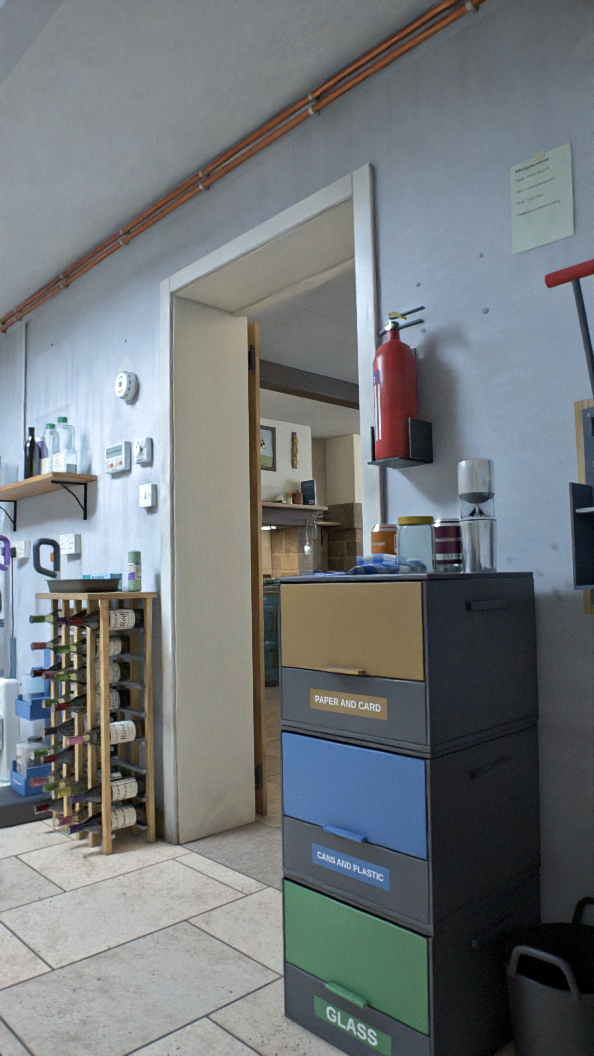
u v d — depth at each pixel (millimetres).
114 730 2466
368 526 1869
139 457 2699
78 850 2430
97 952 1736
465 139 1702
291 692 1476
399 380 1703
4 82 2028
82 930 1850
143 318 2770
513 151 1605
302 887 1435
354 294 3824
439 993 1206
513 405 1591
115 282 2947
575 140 1494
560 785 1478
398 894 1256
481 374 1655
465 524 1441
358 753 1336
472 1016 1270
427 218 1779
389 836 1275
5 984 1584
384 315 1873
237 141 2362
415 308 1707
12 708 3165
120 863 2313
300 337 4493
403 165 1842
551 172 1531
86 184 2597
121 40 1884
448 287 1727
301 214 2097
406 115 1839
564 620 1486
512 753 1405
